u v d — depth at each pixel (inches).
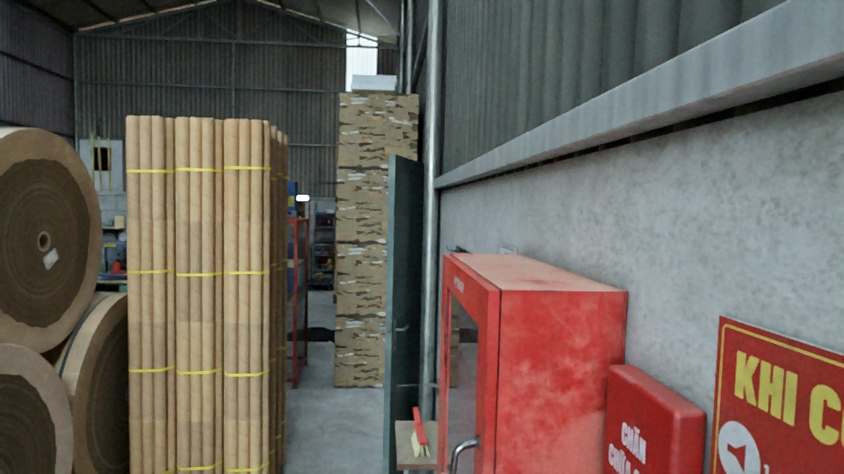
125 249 264.70
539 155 43.60
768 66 17.42
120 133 521.67
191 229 112.50
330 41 524.62
